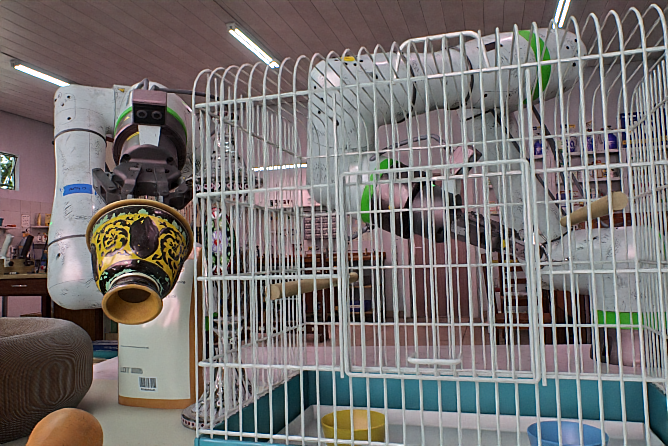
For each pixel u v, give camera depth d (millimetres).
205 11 5279
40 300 8163
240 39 5802
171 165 711
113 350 3980
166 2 5072
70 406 617
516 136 1090
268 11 5319
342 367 336
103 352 3789
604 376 298
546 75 870
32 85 7299
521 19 5674
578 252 1043
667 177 412
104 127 1187
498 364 995
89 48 6102
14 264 4185
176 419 613
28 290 3855
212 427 366
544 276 1128
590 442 432
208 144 379
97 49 6137
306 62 6741
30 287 3851
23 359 552
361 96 710
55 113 1157
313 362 1065
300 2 5151
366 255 7446
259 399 464
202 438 367
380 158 767
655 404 465
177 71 6925
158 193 662
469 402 532
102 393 746
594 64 7126
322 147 752
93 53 6250
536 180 1110
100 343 4075
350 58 728
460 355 307
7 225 8289
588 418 500
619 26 307
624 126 5754
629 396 491
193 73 7017
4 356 541
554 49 874
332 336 344
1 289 3928
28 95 7726
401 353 1134
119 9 5184
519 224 1121
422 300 7804
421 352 1139
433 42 6222
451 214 701
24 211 8732
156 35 5805
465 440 494
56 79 6993
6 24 5434
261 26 5657
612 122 7098
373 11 5386
